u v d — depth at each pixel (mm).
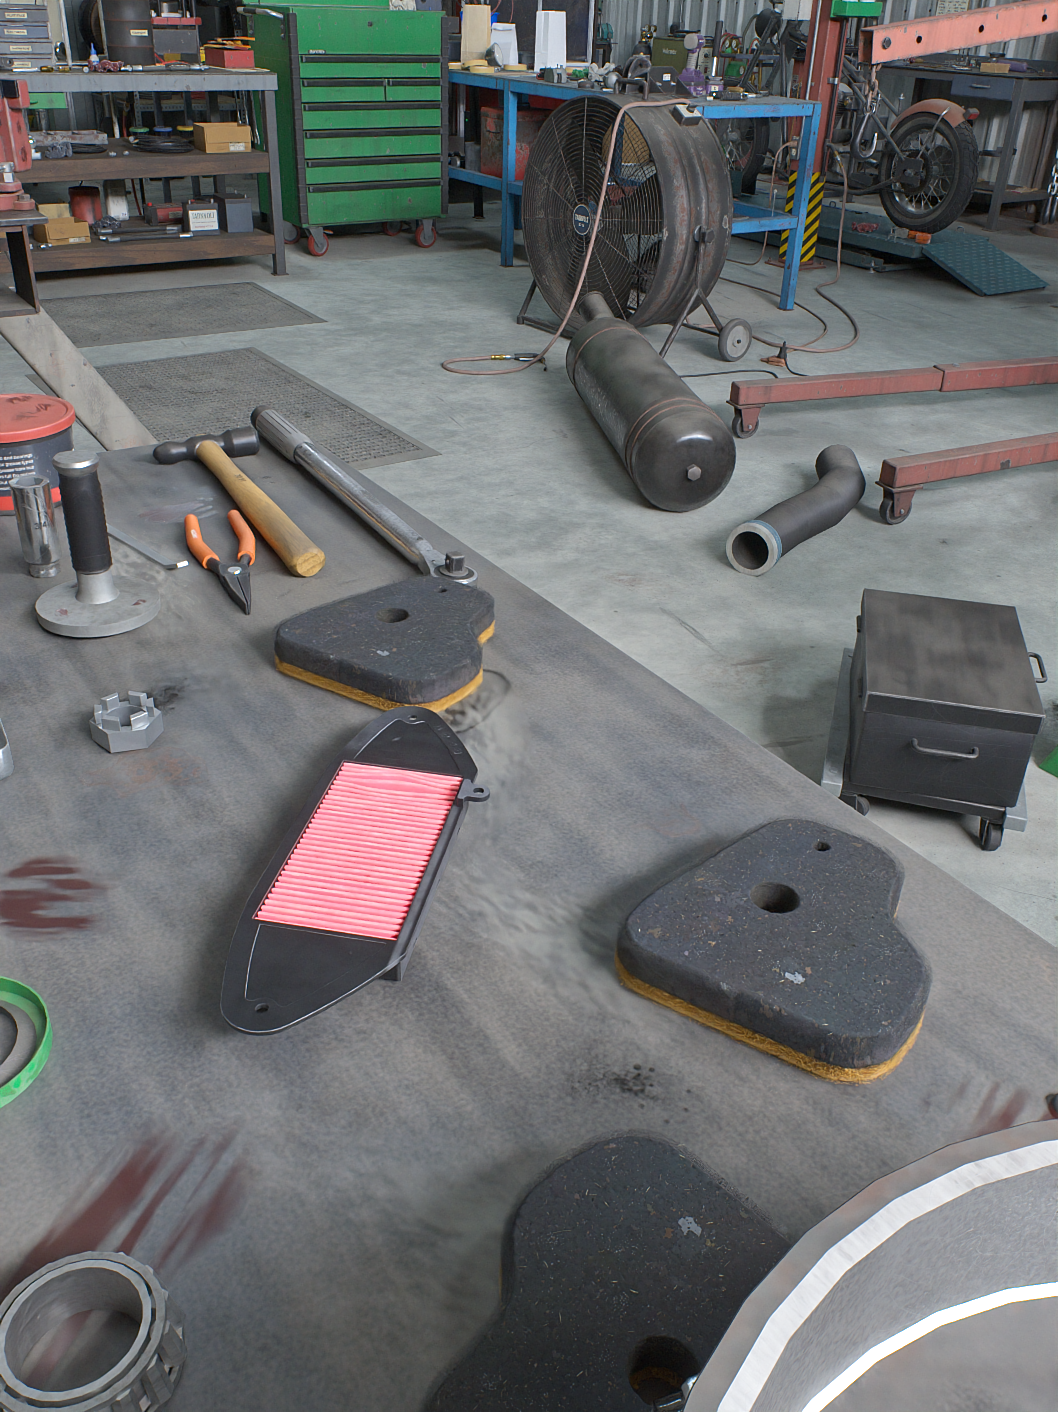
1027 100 7686
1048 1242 341
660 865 684
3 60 5075
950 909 659
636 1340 415
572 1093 541
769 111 5203
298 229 6764
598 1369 406
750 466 3846
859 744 2097
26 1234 472
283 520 1037
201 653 881
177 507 1117
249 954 574
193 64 5924
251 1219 481
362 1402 421
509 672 871
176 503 1129
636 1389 428
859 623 2341
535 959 614
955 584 3115
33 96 5149
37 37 5211
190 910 638
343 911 605
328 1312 448
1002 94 7652
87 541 882
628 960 590
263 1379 426
